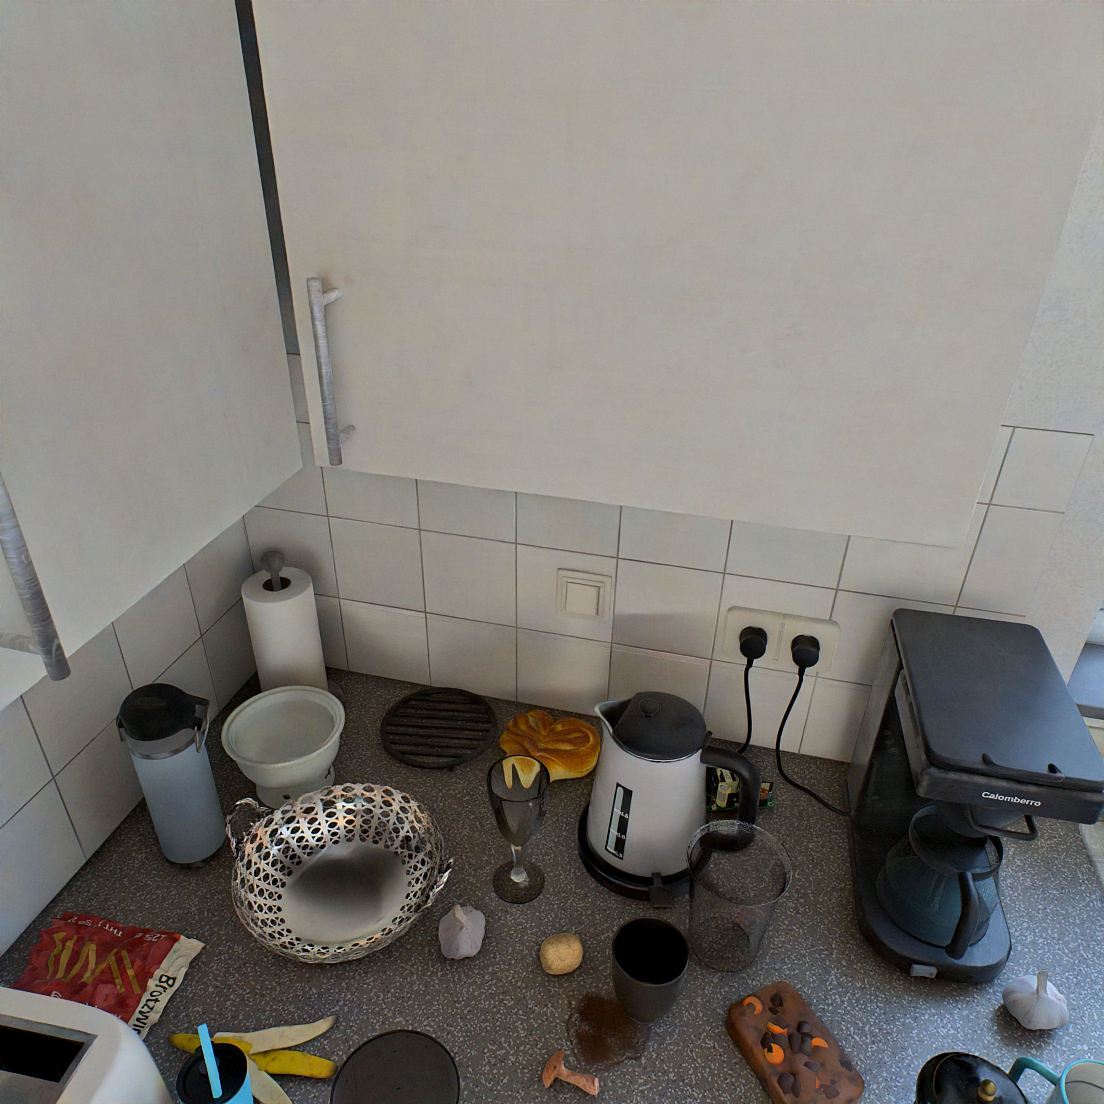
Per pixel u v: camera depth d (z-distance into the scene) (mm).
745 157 602
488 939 994
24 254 483
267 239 715
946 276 608
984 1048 894
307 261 726
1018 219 580
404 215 685
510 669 1332
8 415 488
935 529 705
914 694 895
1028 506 999
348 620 1366
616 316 683
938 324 626
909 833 967
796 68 568
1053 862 1106
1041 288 597
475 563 1245
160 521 632
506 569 1236
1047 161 559
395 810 1107
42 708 970
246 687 1384
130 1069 693
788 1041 864
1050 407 944
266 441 758
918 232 599
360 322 742
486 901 1039
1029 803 814
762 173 605
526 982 949
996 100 550
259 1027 899
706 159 609
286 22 634
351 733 1294
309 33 634
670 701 1035
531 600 1253
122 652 1089
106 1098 667
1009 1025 916
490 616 1288
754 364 674
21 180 474
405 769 1230
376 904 1024
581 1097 844
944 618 1017
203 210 629
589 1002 929
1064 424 949
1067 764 807
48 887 1020
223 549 1275
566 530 1177
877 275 619
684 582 1171
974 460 669
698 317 667
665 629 1219
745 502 736
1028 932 1016
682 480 741
